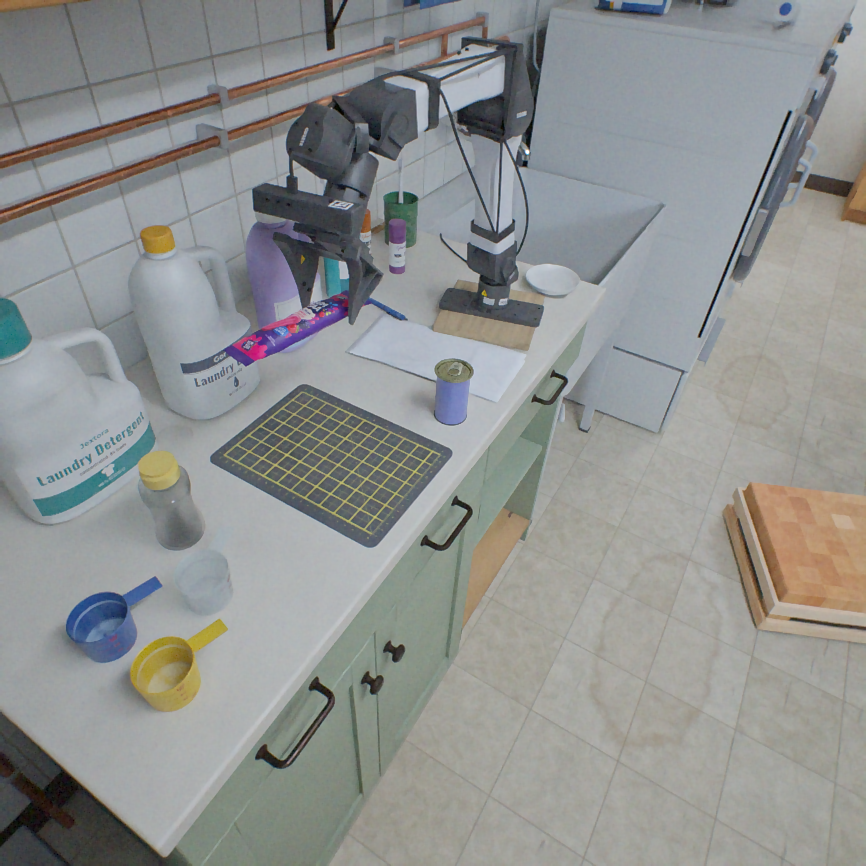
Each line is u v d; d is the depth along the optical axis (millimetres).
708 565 1904
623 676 1630
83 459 783
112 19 827
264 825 852
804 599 1641
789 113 1562
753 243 1835
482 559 1754
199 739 624
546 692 1589
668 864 1324
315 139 694
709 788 1438
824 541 1759
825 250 3575
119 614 709
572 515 2028
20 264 845
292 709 755
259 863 894
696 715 1562
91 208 901
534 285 1281
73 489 791
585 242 1930
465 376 940
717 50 1566
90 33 810
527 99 906
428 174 1683
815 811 1412
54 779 1304
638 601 1799
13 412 686
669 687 1613
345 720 991
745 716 1566
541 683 1606
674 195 1815
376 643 948
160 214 1005
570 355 1372
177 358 883
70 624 661
